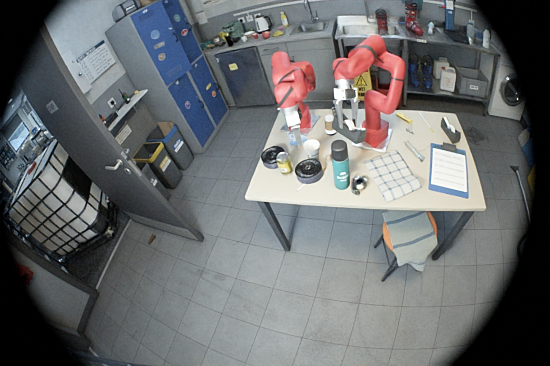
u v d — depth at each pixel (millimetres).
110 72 1917
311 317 1340
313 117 1444
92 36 1596
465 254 1203
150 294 1730
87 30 1517
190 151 2851
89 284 1928
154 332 1472
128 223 2382
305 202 1082
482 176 1507
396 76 840
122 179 1491
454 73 1842
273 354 1220
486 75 1767
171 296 1683
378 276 1383
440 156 991
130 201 1826
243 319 1443
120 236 2287
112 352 1347
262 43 2351
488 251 1115
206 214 2170
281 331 1324
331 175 1135
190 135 2599
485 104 1813
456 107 2127
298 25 2465
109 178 1591
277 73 914
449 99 2244
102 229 2208
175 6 1998
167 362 1273
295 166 1239
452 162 943
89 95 1744
